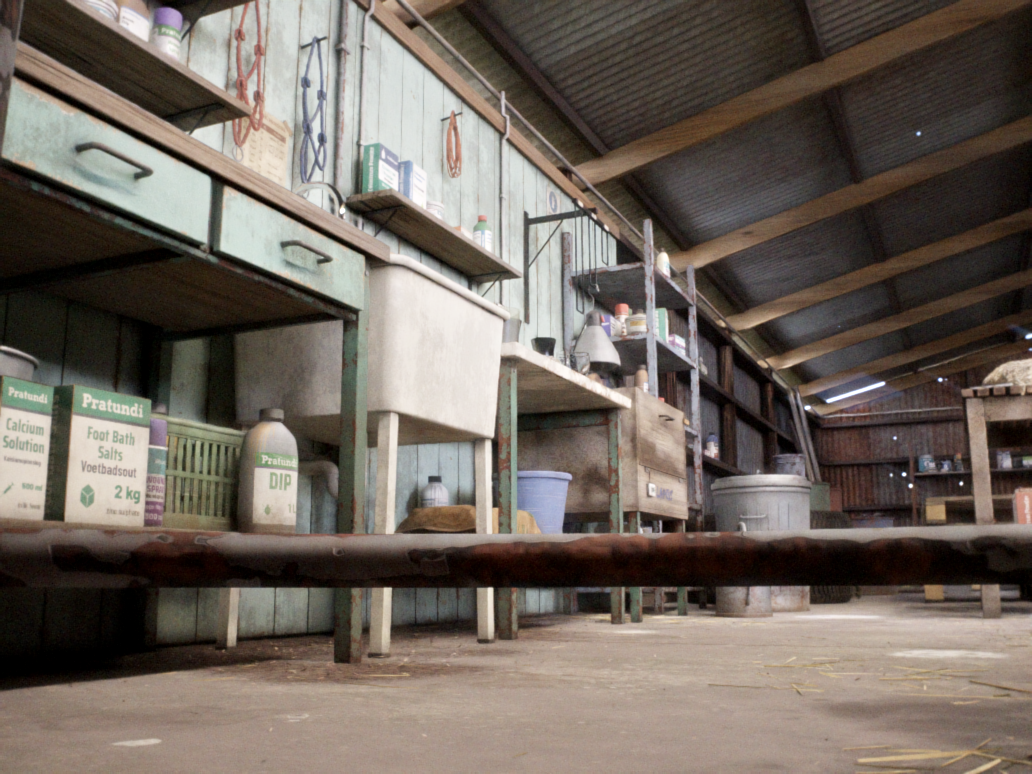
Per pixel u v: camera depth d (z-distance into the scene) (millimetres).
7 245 1610
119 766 865
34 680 1561
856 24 4807
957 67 5438
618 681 1583
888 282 8646
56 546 145
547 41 4379
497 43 4181
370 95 3280
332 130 3057
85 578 147
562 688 1489
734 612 3874
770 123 5563
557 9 4192
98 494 1433
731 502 4545
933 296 9698
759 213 6753
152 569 150
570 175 5114
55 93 1345
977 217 7846
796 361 10064
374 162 3077
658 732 1064
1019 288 9291
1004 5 4564
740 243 6718
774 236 6626
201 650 2199
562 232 4806
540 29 4299
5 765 859
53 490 1392
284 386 2263
